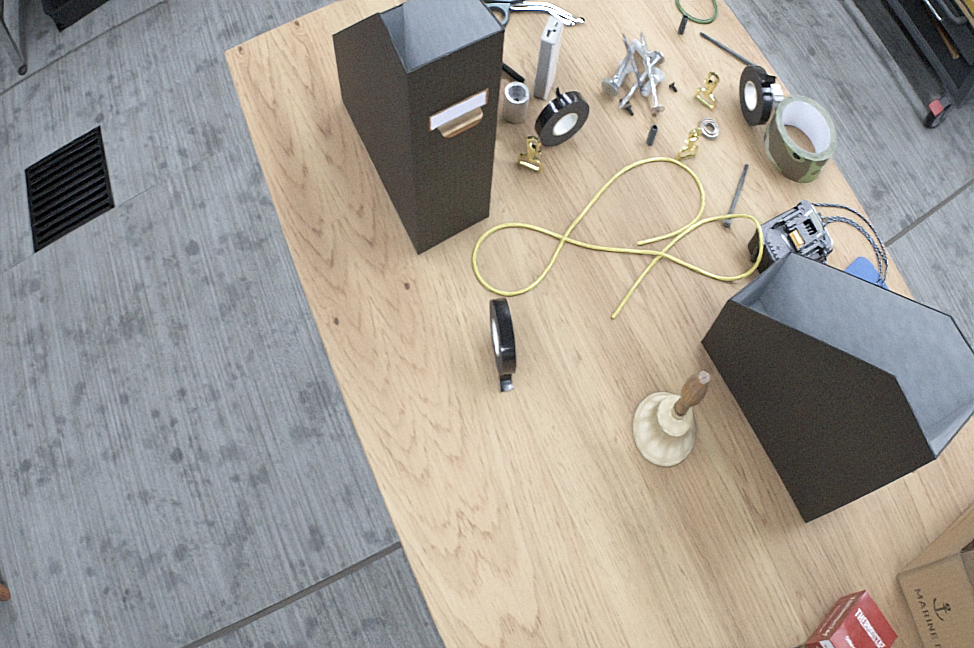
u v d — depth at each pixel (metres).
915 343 0.670
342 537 1.700
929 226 2.093
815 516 0.817
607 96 1.073
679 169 1.032
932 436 0.640
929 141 2.225
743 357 0.841
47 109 2.132
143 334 1.862
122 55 2.215
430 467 0.865
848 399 0.667
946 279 2.024
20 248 1.942
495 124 0.825
